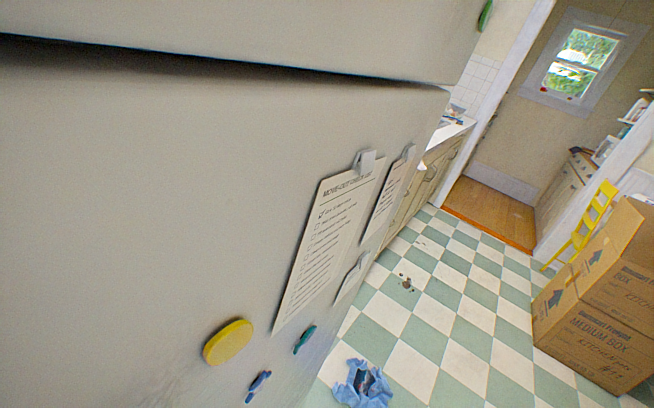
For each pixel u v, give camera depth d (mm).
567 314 1693
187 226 161
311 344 641
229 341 254
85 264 123
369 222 500
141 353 181
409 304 1822
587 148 3586
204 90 133
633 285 1517
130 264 142
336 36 187
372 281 1896
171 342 202
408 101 371
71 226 111
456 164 2964
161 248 153
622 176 2385
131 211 129
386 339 1554
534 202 4155
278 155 198
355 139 292
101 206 117
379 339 1541
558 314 1765
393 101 328
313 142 228
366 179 370
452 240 2664
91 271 127
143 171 124
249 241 221
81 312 133
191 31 113
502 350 1733
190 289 191
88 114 98
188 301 195
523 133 3993
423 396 1353
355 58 218
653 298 1491
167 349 202
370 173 372
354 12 190
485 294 2138
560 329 1734
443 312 1852
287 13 146
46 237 106
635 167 2334
